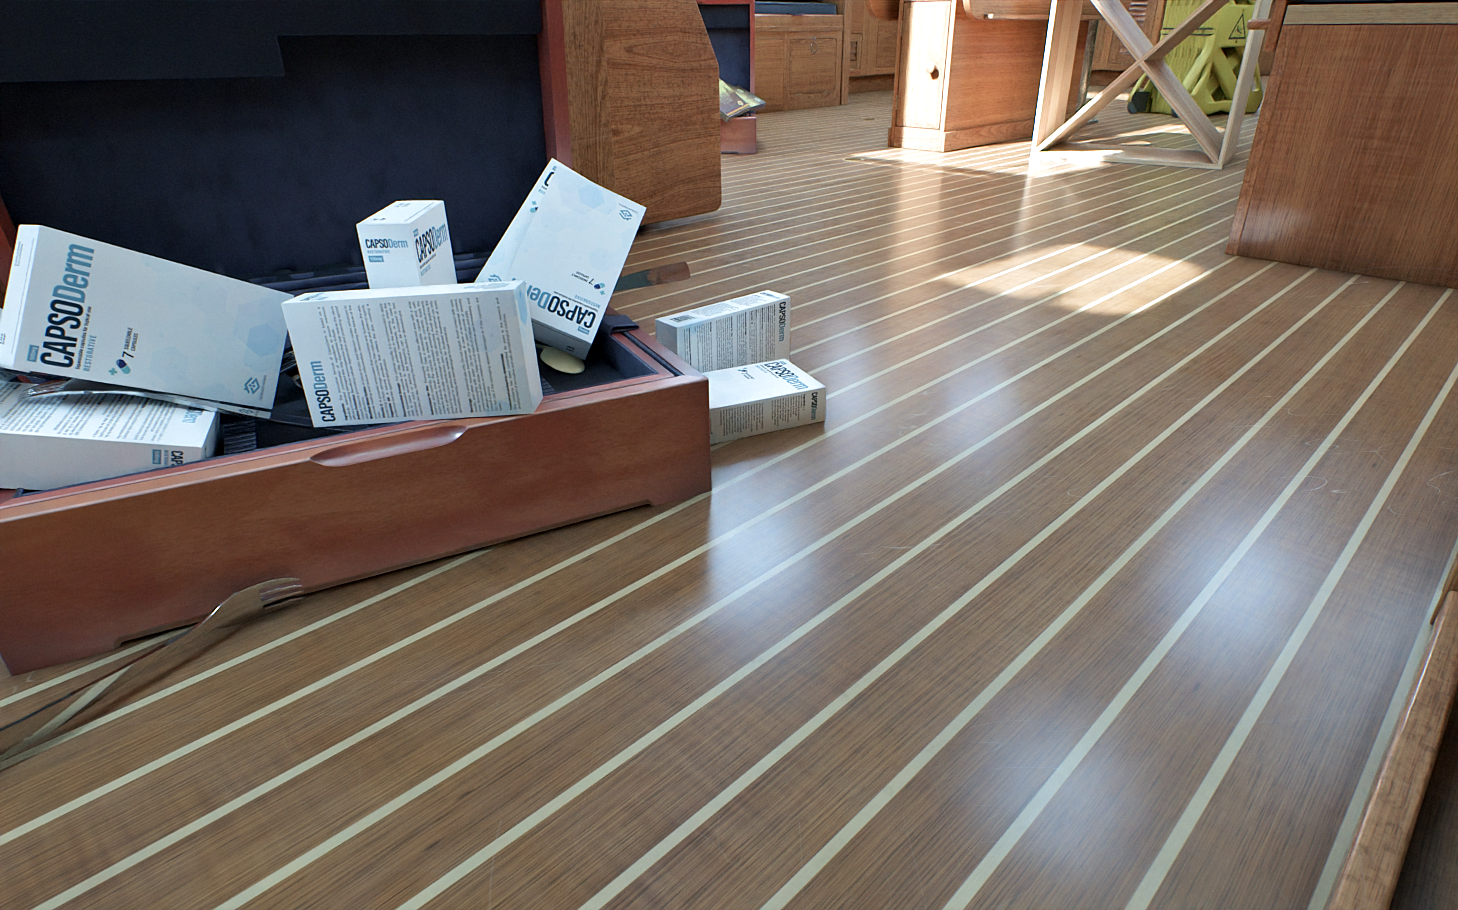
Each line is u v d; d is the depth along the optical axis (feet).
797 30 11.941
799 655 1.677
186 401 1.861
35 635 1.617
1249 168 4.383
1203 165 7.301
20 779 1.403
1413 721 1.378
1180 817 1.331
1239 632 1.736
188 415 1.841
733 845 1.288
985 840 1.295
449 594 1.859
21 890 1.222
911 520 2.133
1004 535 2.069
